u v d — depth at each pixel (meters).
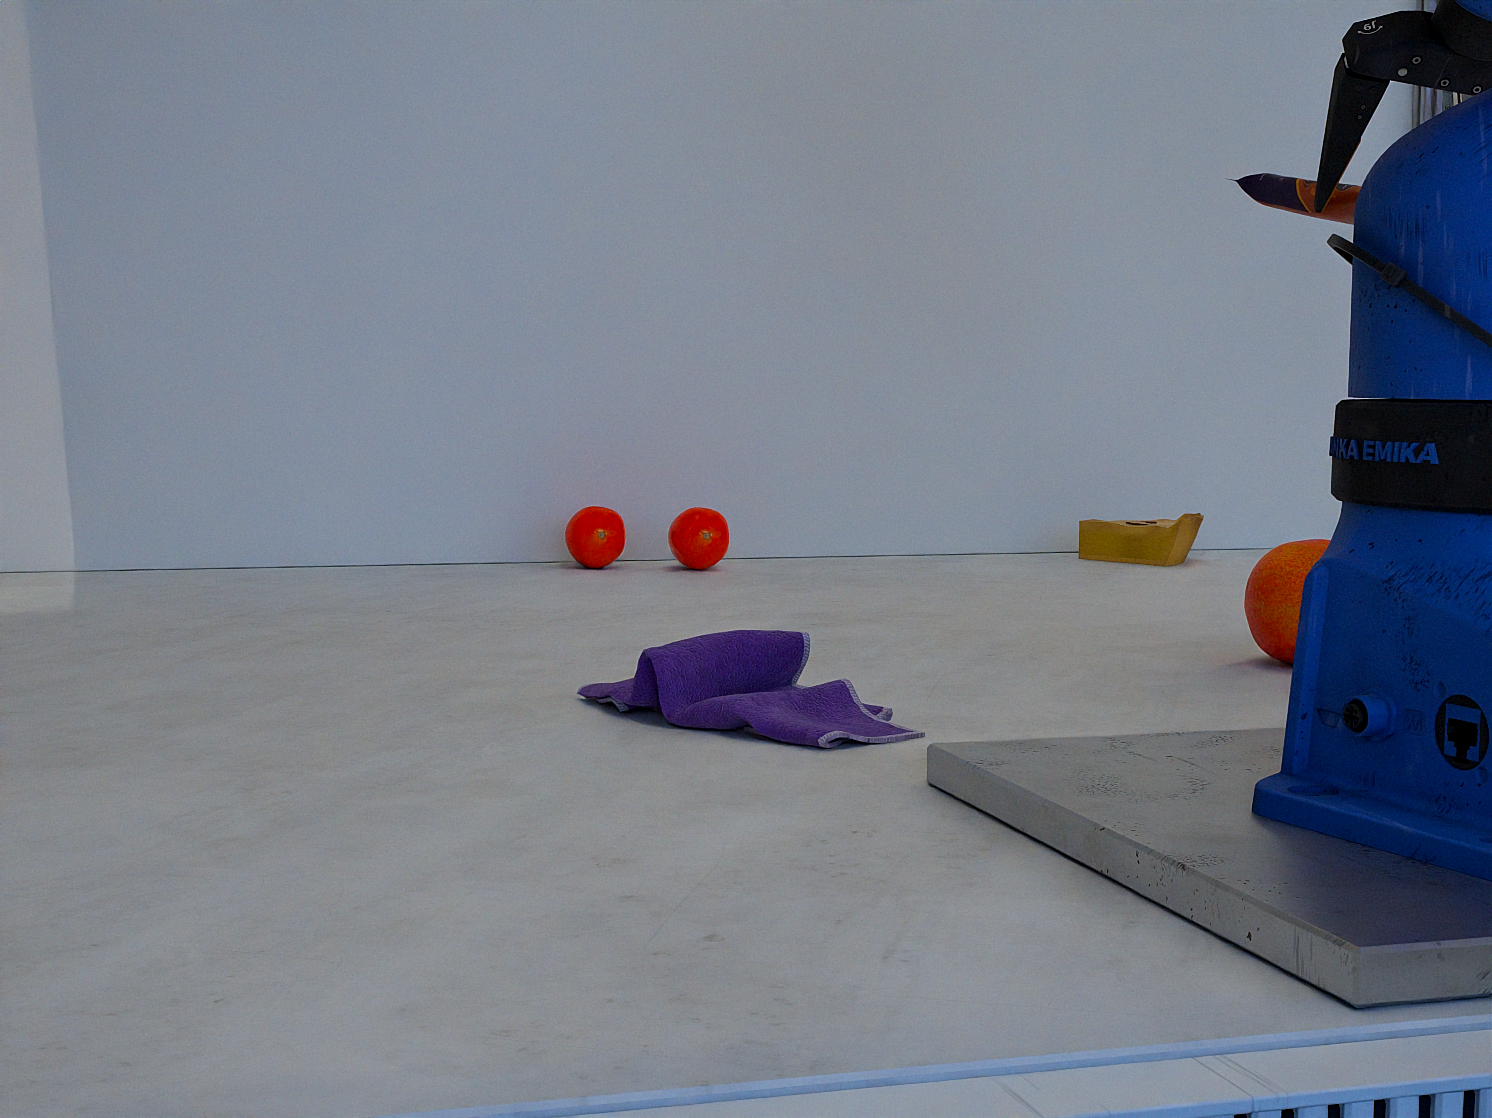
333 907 0.642
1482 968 0.554
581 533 1.710
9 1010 0.537
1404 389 0.691
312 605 1.452
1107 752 0.821
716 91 1.788
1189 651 1.246
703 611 1.433
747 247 1.808
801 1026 0.529
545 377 1.770
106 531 1.682
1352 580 0.698
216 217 1.683
